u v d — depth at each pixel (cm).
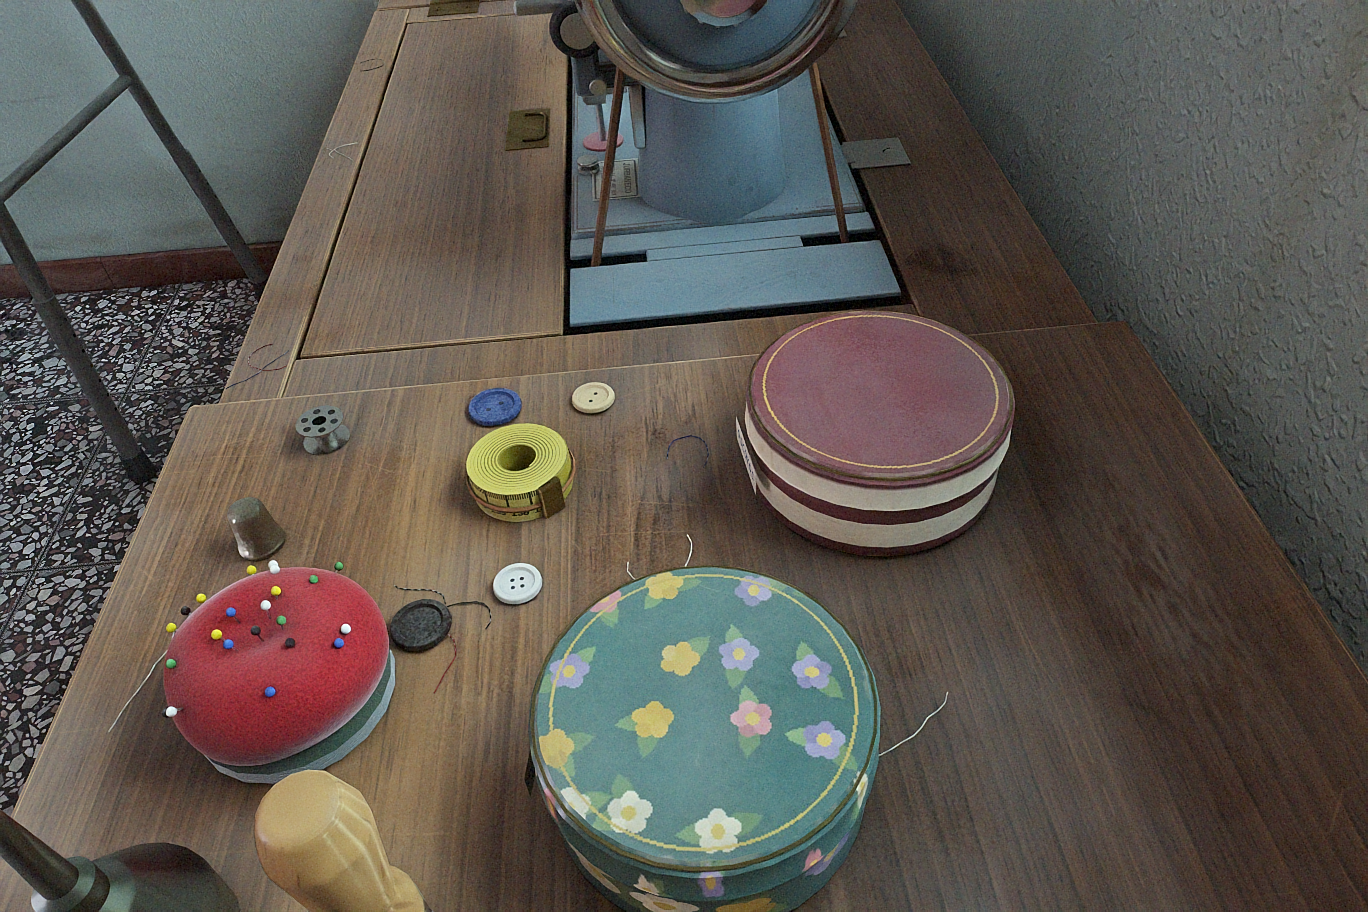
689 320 84.6
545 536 39.8
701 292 54.1
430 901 29.6
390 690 34.5
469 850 30.6
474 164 67.0
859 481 35.1
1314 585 44.8
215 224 177.0
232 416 46.2
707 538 39.2
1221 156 48.9
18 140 177.4
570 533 39.8
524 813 31.4
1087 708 33.0
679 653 30.0
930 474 34.9
